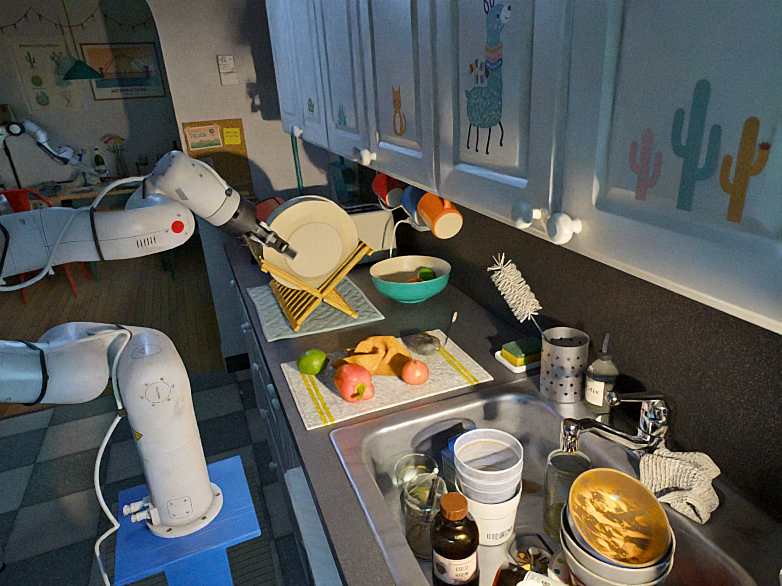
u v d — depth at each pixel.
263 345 1.463
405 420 1.111
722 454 0.920
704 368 0.919
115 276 4.955
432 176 1.009
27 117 5.287
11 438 2.747
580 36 0.595
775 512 0.850
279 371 1.329
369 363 1.282
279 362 1.370
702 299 0.517
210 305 4.190
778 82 0.417
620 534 0.849
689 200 0.504
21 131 4.649
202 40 2.613
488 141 0.805
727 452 0.911
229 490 1.021
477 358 1.331
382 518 0.873
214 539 0.916
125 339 0.898
